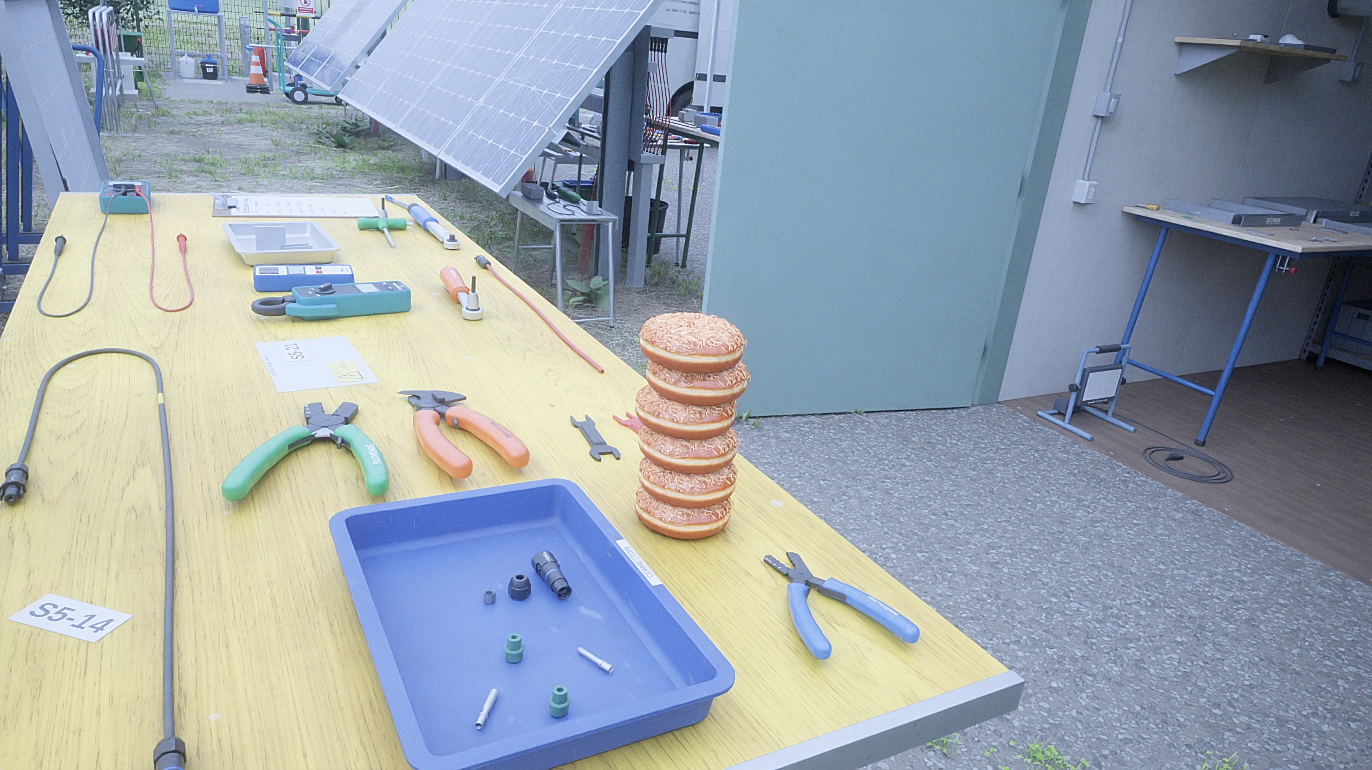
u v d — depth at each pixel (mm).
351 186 6640
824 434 3225
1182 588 2469
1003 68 3088
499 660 663
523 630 699
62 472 860
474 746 583
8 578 703
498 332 1363
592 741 577
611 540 763
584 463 982
